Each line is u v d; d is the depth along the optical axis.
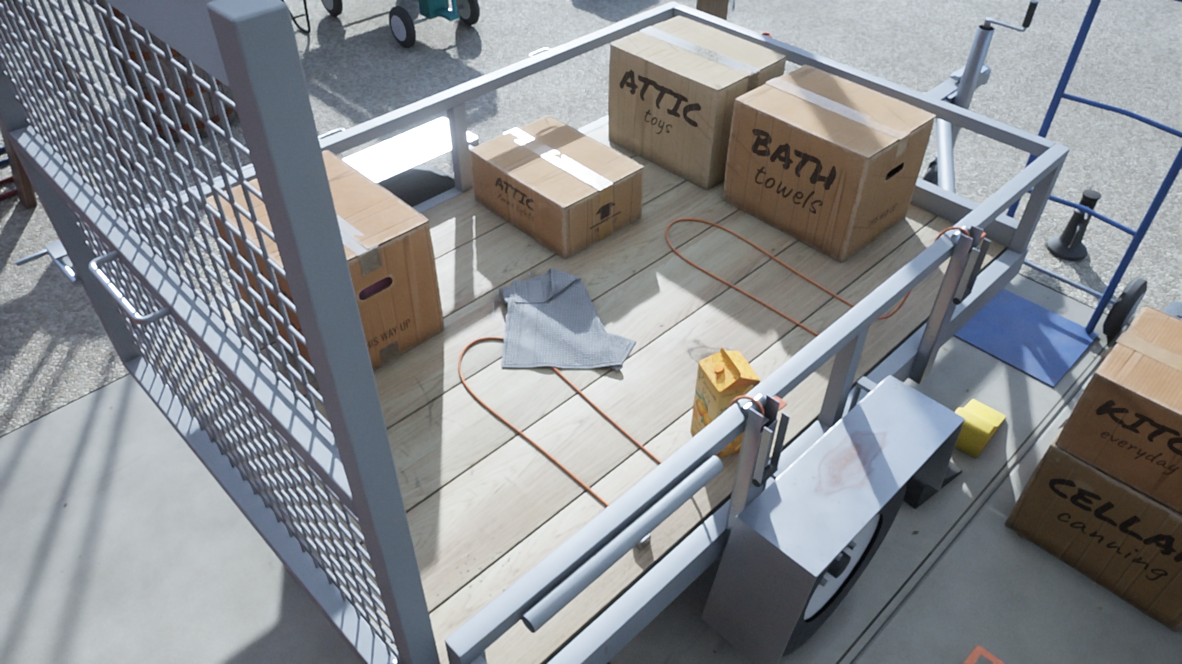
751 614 1.550
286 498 1.404
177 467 2.268
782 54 2.421
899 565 2.054
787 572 1.453
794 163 2.165
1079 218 2.898
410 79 3.989
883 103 2.202
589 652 1.415
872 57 4.190
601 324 2.001
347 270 0.705
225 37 0.560
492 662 1.400
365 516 0.908
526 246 2.256
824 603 1.851
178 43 0.642
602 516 1.255
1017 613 1.961
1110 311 2.574
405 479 1.679
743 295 2.108
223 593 1.991
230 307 1.063
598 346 1.949
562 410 1.818
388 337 1.884
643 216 2.363
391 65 4.100
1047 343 2.635
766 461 1.477
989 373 2.546
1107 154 3.504
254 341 1.057
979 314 2.736
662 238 2.286
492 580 1.513
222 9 0.550
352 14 4.563
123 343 1.876
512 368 1.913
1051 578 2.029
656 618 1.948
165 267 1.225
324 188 0.649
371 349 1.865
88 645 1.893
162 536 2.107
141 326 1.690
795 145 2.137
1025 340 2.645
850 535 1.470
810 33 4.403
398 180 2.405
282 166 0.614
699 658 1.877
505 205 2.301
